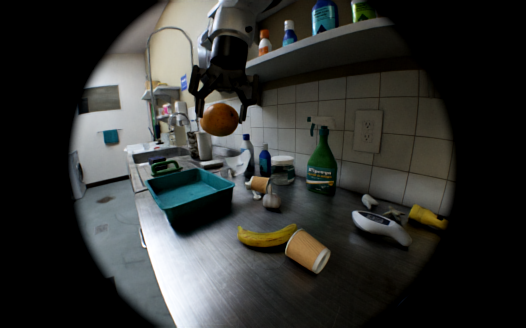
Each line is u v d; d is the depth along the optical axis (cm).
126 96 327.1
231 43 30.6
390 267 28.2
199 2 115.5
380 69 46.1
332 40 35.0
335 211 48.8
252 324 21.1
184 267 31.1
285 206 52.9
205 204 49.9
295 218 46.4
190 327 20.2
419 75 38.4
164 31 194.4
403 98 43.2
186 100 170.5
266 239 34.9
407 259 29.2
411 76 40.1
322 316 21.5
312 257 27.8
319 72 61.1
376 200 53.4
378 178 53.2
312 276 28.6
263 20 74.5
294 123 74.4
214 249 36.0
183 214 45.8
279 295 25.4
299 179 74.9
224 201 54.6
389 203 50.8
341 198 56.3
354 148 56.9
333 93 58.7
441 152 38.5
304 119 70.2
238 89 33.9
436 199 41.1
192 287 26.9
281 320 21.5
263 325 20.9
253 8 30.0
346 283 26.5
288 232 36.8
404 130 44.9
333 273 28.8
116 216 208.3
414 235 35.4
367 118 51.6
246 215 48.8
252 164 88.7
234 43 30.7
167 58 198.8
